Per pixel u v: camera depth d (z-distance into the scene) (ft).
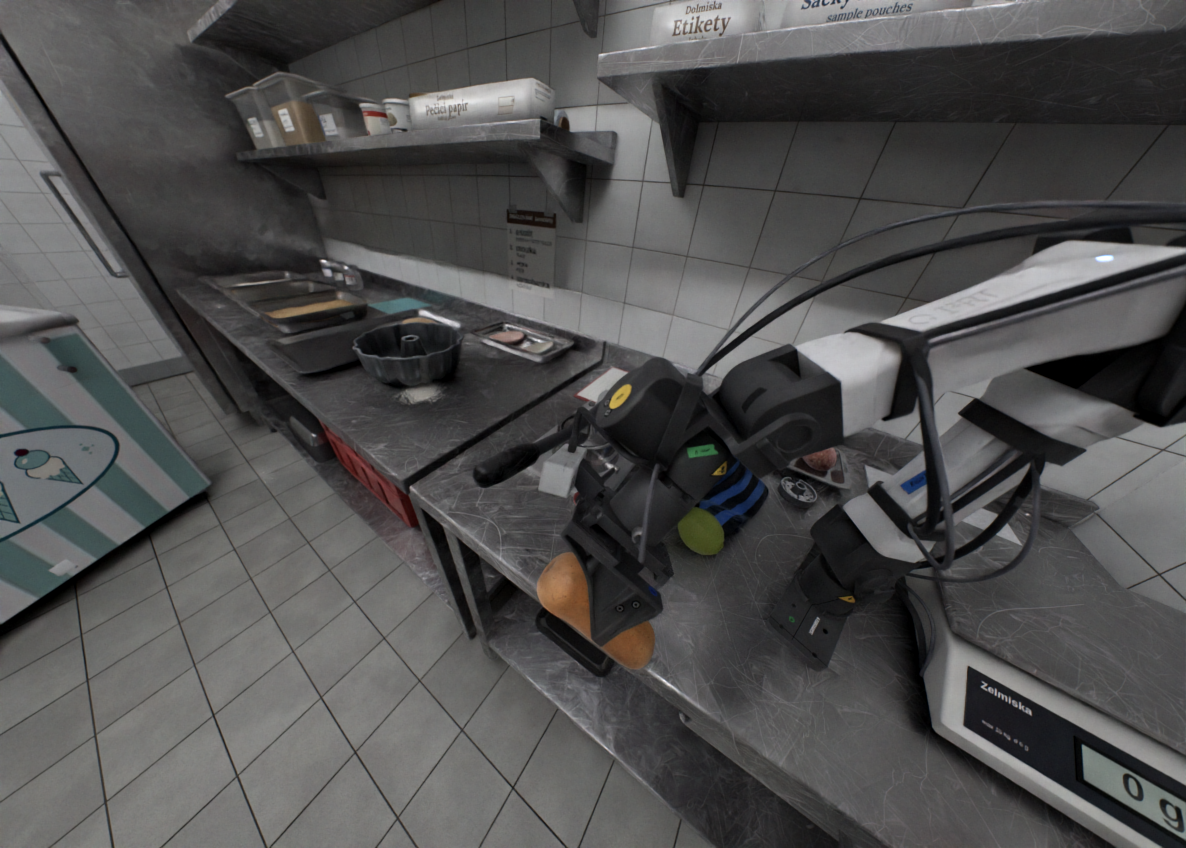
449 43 2.722
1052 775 0.800
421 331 2.910
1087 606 1.086
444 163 3.285
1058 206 0.539
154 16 3.424
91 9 3.106
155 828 2.120
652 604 0.764
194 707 2.686
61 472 3.082
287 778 2.411
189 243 4.355
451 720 2.836
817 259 0.761
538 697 3.048
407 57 3.025
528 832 2.318
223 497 4.609
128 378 6.707
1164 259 0.431
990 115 1.325
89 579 3.450
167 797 2.245
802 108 1.574
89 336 6.061
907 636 1.205
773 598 1.309
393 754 2.603
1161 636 1.006
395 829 2.262
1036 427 0.693
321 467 4.497
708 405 0.760
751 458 0.705
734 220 2.186
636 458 0.808
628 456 0.816
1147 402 0.572
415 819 2.315
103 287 5.993
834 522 1.131
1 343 2.636
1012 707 0.889
